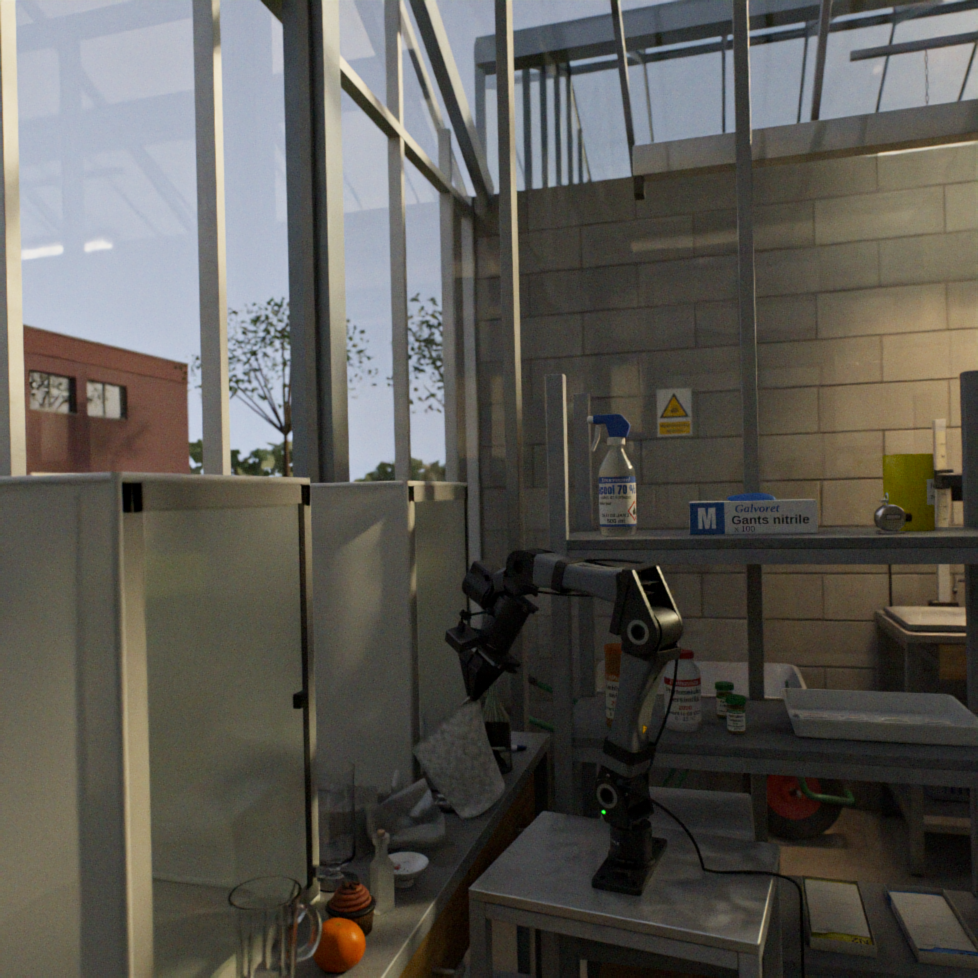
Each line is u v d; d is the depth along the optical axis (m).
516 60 4.392
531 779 1.795
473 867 1.367
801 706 1.766
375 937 1.077
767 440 3.615
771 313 3.607
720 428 3.669
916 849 2.900
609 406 3.803
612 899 1.185
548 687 3.762
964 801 3.003
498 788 1.475
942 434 3.327
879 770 1.452
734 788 3.661
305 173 2.157
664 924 1.113
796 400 3.581
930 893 1.708
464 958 2.462
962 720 1.586
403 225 3.075
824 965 1.478
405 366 3.069
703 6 4.092
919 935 1.544
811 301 3.562
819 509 3.559
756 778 1.858
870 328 3.499
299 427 2.188
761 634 1.853
